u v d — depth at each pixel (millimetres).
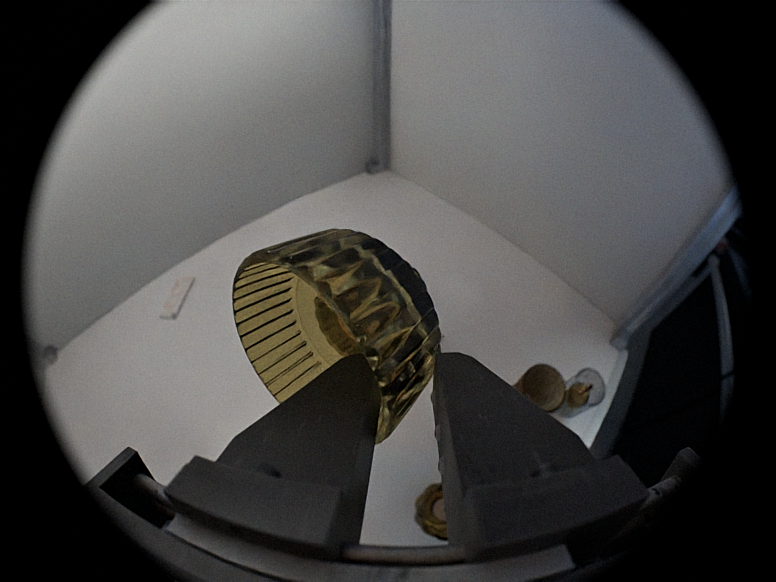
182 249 625
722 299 534
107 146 326
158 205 504
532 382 399
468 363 96
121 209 428
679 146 238
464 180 716
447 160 723
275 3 367
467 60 479
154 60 293
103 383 374
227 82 444
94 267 429
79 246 373
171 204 531
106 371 395
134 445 307
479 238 699
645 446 590
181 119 425
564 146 436
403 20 510
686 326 791
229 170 601
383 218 746
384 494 320
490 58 435
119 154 358
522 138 506
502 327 518
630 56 222
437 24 459
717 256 1210
